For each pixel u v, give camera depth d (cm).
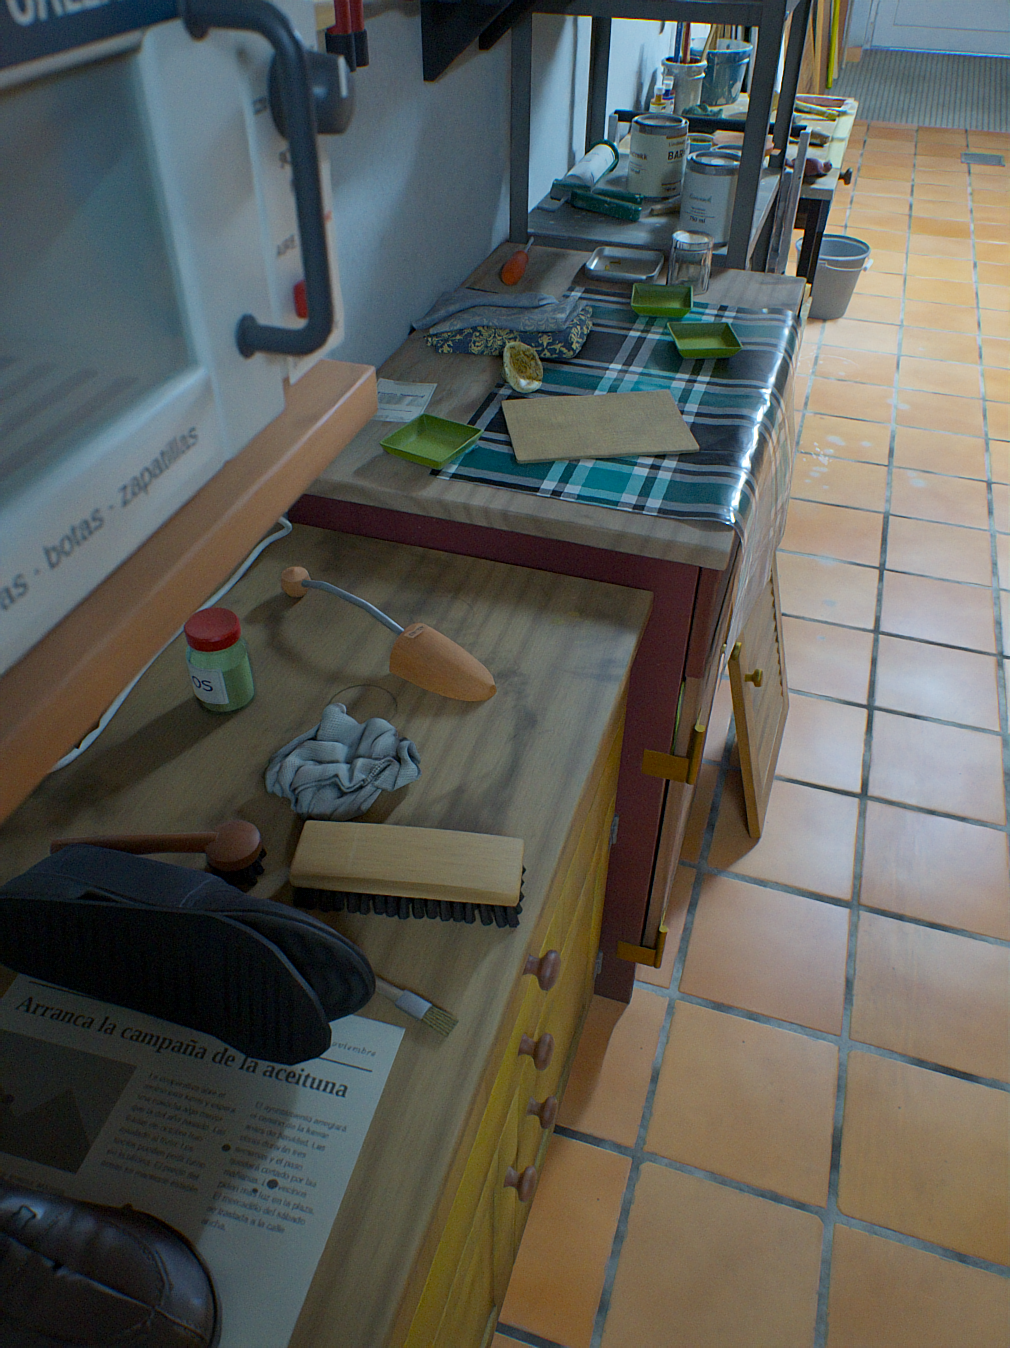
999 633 229.9
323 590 105.0
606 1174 139.5
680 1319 126.4
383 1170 61.2
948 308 373.2
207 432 34.2
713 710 209.8
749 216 159.2
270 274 36.5
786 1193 137.9
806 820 187.6
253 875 76.6
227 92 31.5
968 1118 145.8
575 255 166.0
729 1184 138.8
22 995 69.6
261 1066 65.9
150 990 66.7
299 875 73.0
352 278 125.8
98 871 69.9
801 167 203.1
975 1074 150.9
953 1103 147.5
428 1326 74.5
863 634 229.0
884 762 199.0
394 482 111.6
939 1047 154.0
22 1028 67.8
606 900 144.4
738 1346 124.3
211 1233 58.3
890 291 385.4
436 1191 60.4
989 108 589.1
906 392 321.0
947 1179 139.4
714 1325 125.9
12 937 67.5
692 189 163.0
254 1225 58.6
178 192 30.3
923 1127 144.8
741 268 164.4
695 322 140.0
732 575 134.2
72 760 85.7
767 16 142.5
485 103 156.4
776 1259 131.7
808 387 323.4
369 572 107.5
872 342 349.8
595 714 91.4
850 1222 135.2
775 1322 126.3
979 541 257.8
